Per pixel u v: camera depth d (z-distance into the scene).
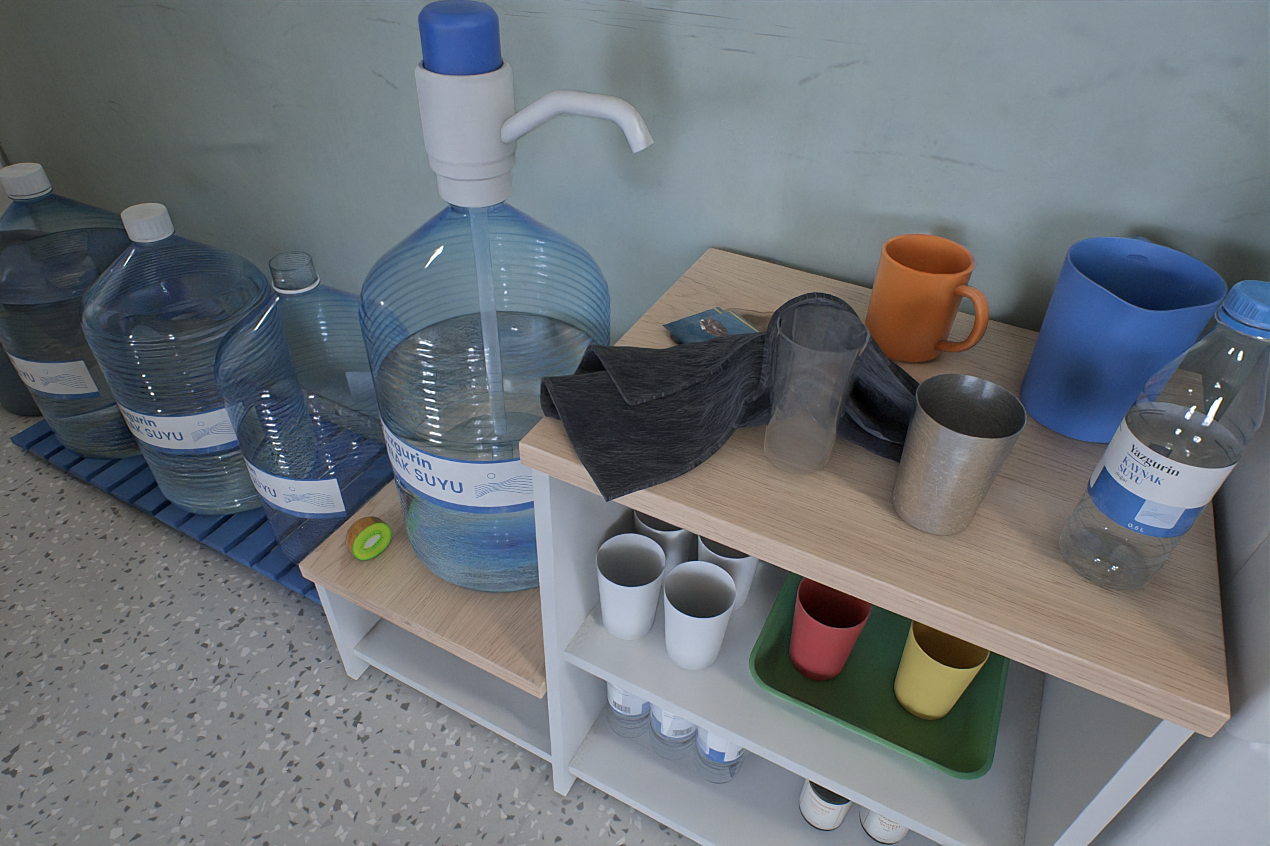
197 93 1.205
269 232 1.315
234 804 1.012
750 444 0.644
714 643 0.794
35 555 1.318
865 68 0.744
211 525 1.316
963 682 0.731
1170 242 0.706
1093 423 0.642
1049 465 0.635
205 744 1.073
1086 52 0.657
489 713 1.047
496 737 1.093
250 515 1.335
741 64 0.796
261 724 1.098
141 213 1.114
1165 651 0.500
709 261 0.887
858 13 0.721
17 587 1.267
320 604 1.212
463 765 1.061
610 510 0.830
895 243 0.736
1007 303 0.805
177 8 1.123
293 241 1.298
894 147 0.772
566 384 0.664
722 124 0.841
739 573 0.831
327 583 0.980
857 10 0.720
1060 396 0.647
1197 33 0.617
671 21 0.805
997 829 0.706
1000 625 0.512
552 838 0.991
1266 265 0.682
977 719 0.775
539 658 0.895
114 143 1.380
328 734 1.089
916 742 0.764
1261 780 0.493
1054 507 0.598
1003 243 0.774
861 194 0.813
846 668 0.826
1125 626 0.514
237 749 1.069
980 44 0.690
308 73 1.076
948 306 0.701
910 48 0.717
